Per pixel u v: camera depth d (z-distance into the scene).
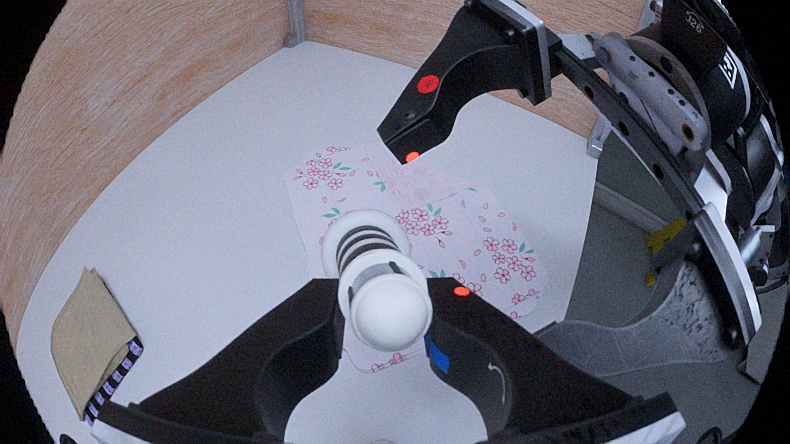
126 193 0.512
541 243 0.493
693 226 0.066
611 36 0.091
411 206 0.507
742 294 0.052
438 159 0.580
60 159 0.383
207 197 0.513
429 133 0.132
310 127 0.615
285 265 0.453
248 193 0.520
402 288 0.076
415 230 0.485
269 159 0.565
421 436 0.339
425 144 0.136
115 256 0.438
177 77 0.573
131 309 0.392
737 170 0.115
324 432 0.336
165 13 0.455
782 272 0.127
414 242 0.474
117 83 0.443
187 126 0.619
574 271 0.467
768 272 0.151
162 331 0.382
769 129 0.091
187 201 0.507
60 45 0.257
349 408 0.354
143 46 0.454
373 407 0.356
